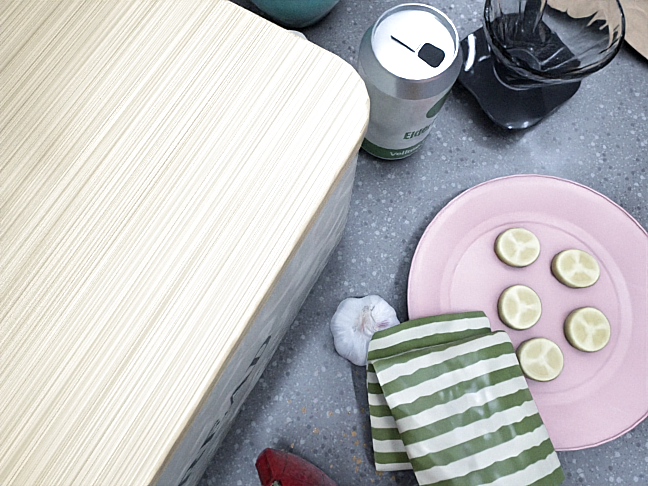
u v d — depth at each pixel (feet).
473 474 0.805
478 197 1.078
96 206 0.502
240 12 0.566
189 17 0.564
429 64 0.819
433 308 1.035
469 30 1.264
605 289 1.068
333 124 0.529
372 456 0.993
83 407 0.451
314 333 1.058
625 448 1.000
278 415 1.013
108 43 0.554
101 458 0.439
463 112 1.201
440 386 0.870
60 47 0.552
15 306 0.475
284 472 0.813
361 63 0.856
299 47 0.554
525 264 1.056
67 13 0.564
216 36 0.557
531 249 1.064
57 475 0.435
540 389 1.012
